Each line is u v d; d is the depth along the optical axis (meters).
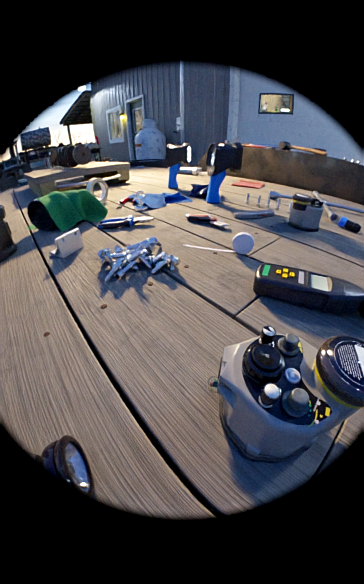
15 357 0.237
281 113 2.727
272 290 0.321
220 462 0.158
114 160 6.142
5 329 0.275
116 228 0.605
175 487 0.142
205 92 3.311
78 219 0.619
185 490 0.140
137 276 0.391
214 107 3.359
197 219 0.645
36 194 1.201
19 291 0.352
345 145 2.289
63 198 0.590
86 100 7.099
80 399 0.200
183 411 0.195
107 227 0.597
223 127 3.436
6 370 0.220
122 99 5.089
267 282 0.319
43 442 0.161
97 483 0.140
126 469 0.151
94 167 1.113
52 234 0.585
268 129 3.011
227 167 0.746
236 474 0.149
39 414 0.183
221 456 0.161
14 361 0.232
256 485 0.140
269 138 3.073
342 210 0.835
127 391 0.211
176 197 0.870
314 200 0.575
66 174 1.029
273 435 0.124
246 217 0.666
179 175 1.578
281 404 0.129
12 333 0.269
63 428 0.175
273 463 0.154
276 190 1.121
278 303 0.325
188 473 0.151
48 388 0.207
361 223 0.698
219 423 0.185
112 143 6.493
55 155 1.359
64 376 0.221
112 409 0.194
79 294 0.346
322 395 0.132
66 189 1.249
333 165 1.055
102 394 0.206
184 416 0.191
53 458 0.114
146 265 0.406
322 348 0.137
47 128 7.977
